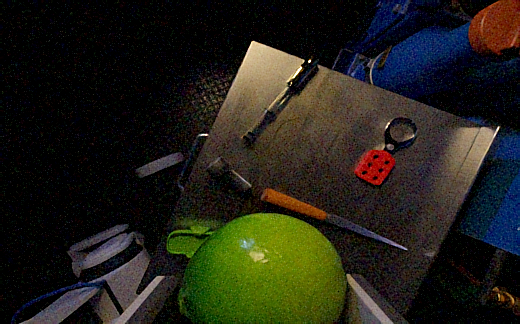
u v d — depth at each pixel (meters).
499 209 0.417
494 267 0.317
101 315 0.550
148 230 1.074
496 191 0.434
